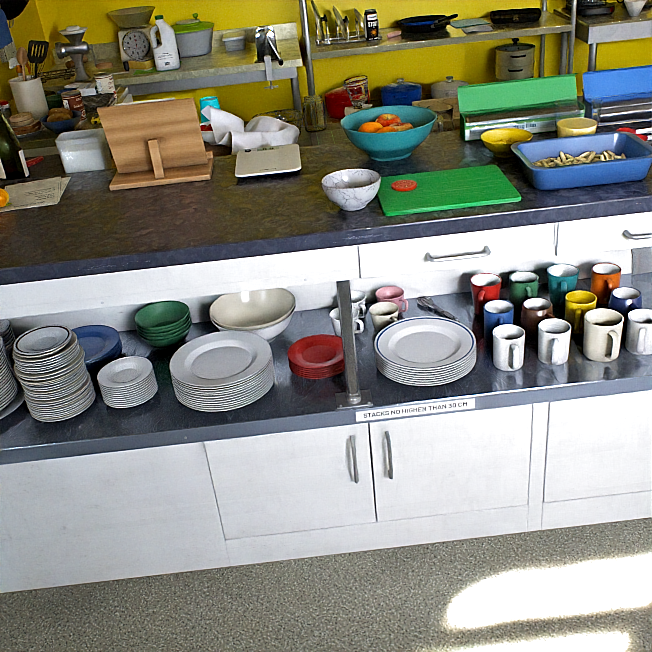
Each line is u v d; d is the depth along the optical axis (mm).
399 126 1959
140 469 1992
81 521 2067
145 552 2137
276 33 4220
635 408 1996
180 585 2143
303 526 2126
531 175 1724
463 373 1972
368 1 4184
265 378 1989
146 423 1965
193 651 1953
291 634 1969
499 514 2152
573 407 1982
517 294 2243
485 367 2039
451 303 2352
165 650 1963
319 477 2043
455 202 1682
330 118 4180
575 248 1709
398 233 1644
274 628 1990
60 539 2094
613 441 2046
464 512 2142
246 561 2179
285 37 4233
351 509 2106
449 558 2136
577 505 2154
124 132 1969
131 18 3919
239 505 2073
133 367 2066
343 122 2021
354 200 1677
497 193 1704
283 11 4181
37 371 1924
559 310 2256
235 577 2149
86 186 2045
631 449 2064
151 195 1936
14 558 2117
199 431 1939
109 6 4114
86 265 1635
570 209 1642
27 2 3572
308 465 2020
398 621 1973
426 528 2161
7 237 1780
